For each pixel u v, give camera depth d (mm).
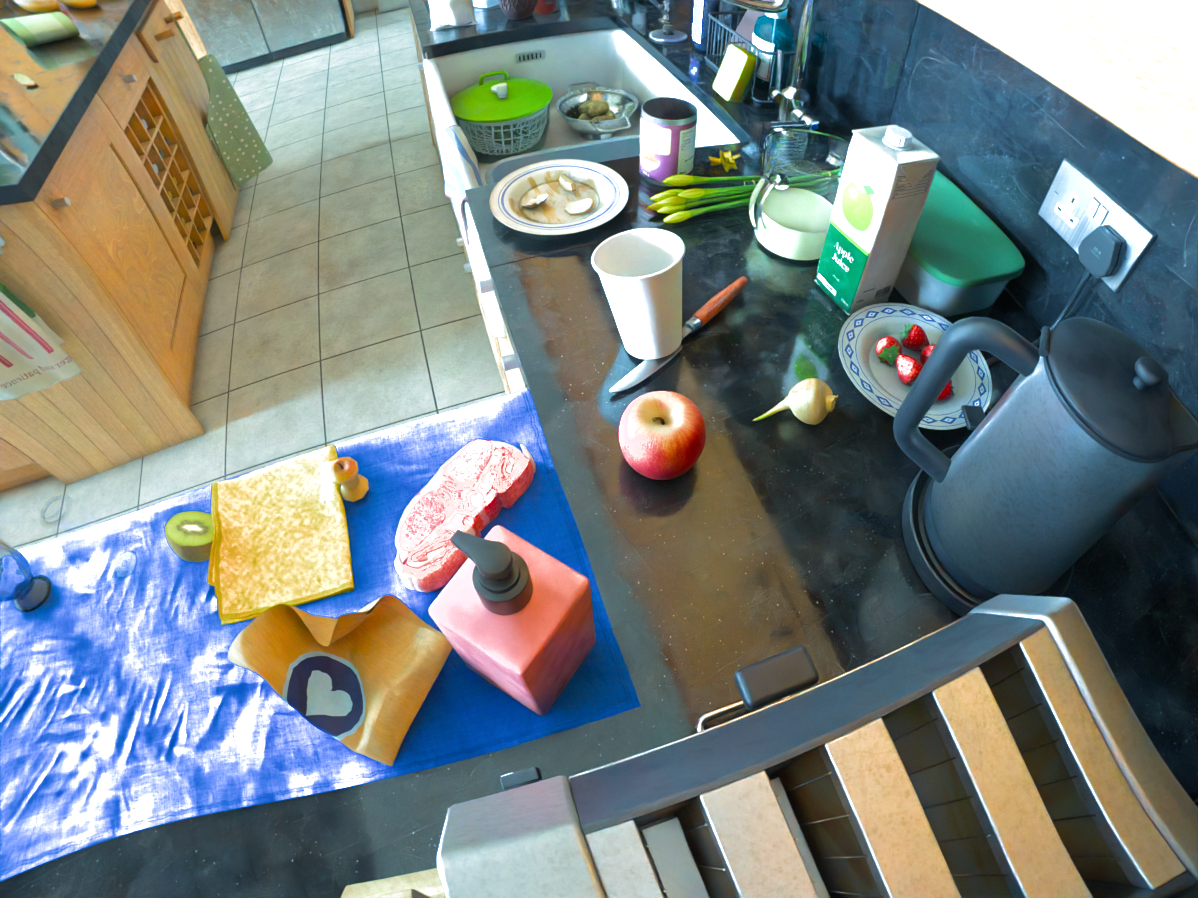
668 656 520
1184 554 564
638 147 1199
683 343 703
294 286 2097
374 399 1816
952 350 441
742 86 988
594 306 732
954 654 318
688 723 490
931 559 551
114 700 468
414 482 604
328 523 570
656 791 278
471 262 1129
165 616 517
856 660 517
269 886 400
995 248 706
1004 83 641
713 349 699
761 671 369
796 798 346
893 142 570
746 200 824
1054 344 392
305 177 2510
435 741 476
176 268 1718
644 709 496
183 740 456
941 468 540
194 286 1845
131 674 483
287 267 2159
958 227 724
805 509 595
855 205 636
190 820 421
